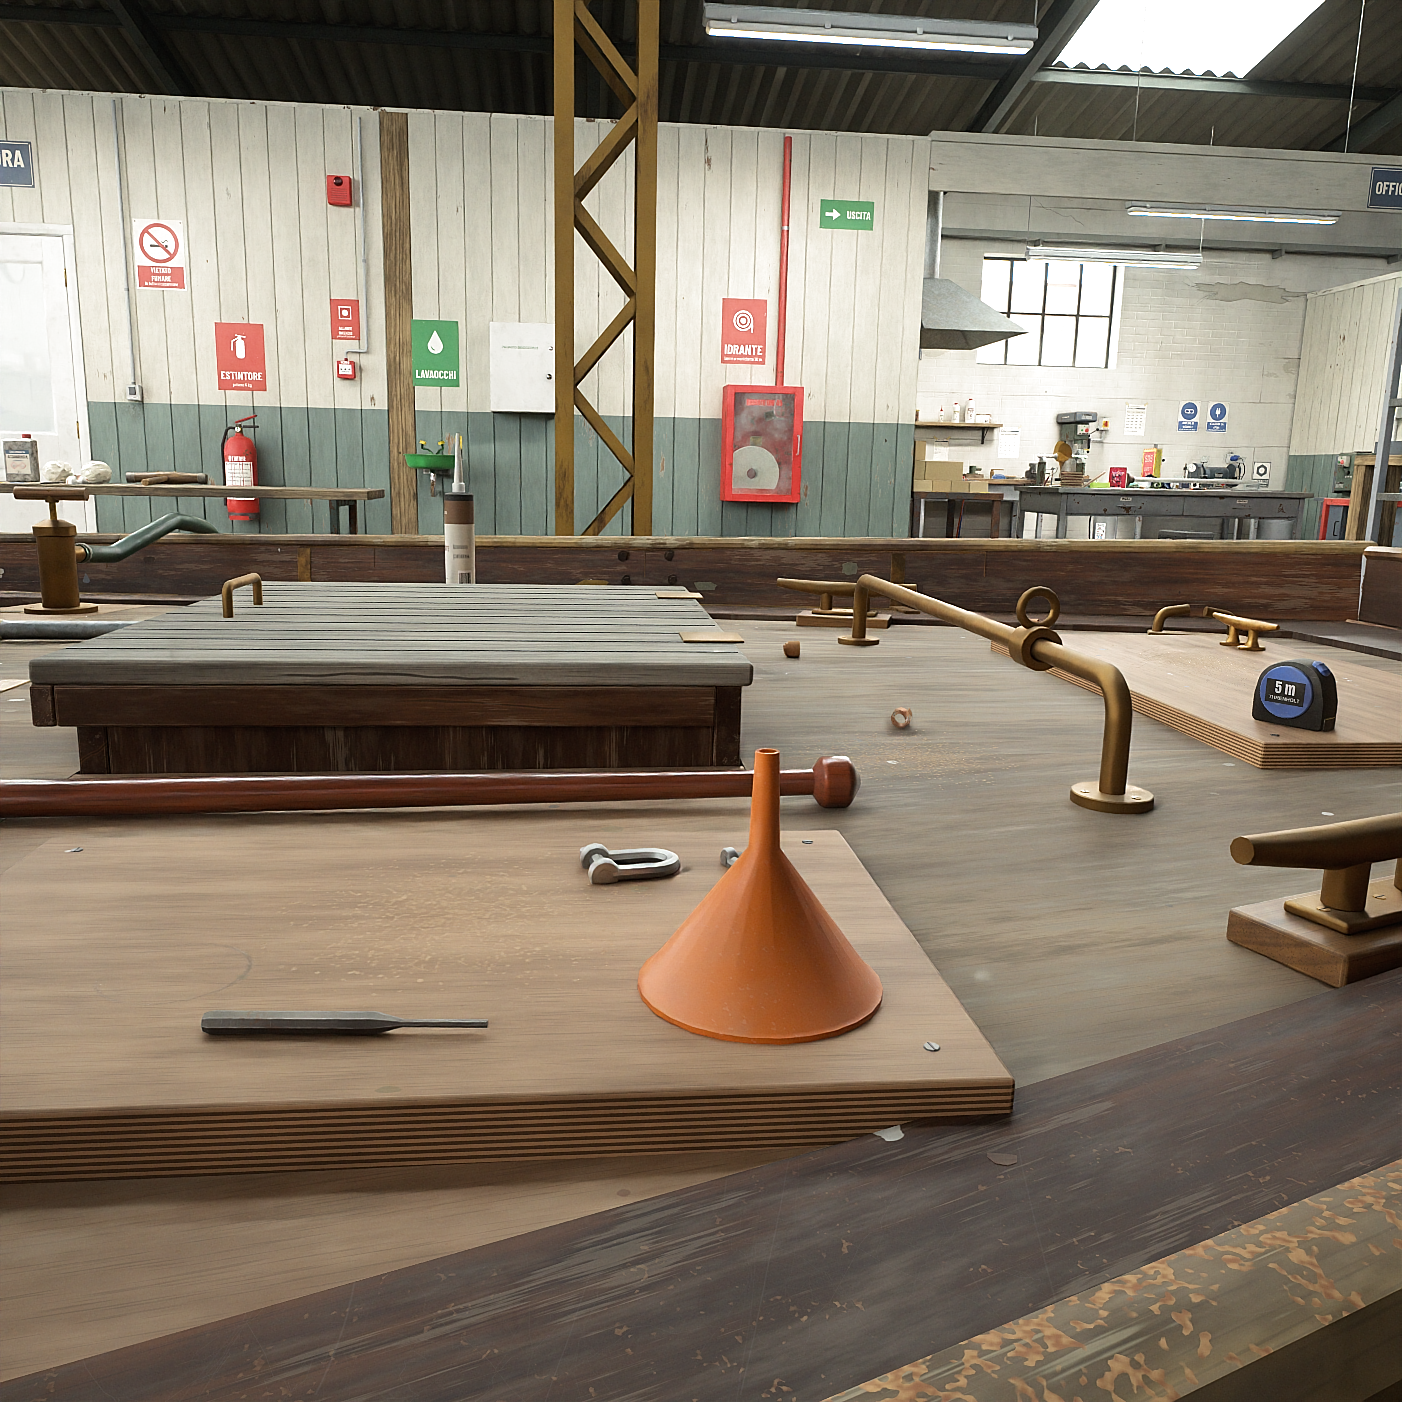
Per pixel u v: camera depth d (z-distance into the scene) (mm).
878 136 6214
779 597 2452
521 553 2587
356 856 773
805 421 6475
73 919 657
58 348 6018
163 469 6182
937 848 864
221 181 5934
